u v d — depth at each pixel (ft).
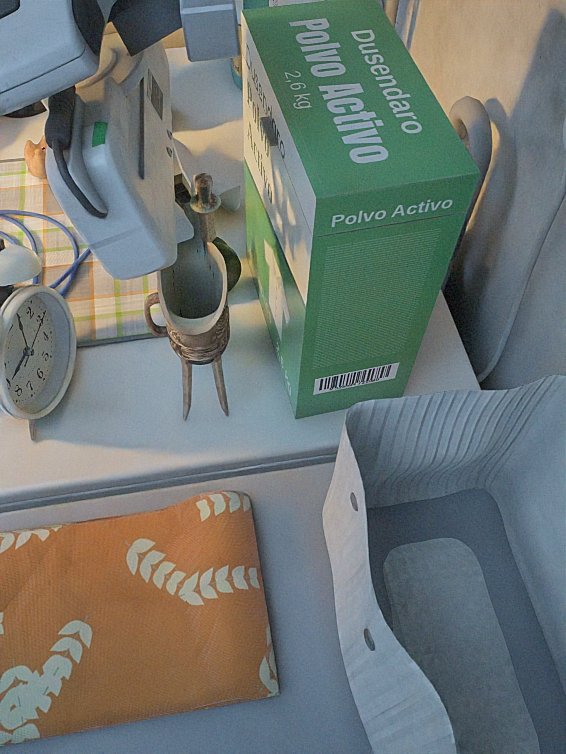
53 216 2.290
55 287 2.105
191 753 1.454
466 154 1.292
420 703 1.126
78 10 0.896
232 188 2.248
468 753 1.460
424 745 1.157
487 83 2.127
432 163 1.275
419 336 1.699
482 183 2.093
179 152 2.438
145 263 1.135
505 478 1.738
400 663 1.113
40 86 0.904
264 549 1.700
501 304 2.237
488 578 1.677
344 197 1.230
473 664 1.558
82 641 1.551
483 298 2.367
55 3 0.885
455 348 2.055
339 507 1.487
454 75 2.356
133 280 2.148
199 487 1.786
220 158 2.490
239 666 1.463
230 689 1.441
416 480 1.734
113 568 1.643
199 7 0.984
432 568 1.677
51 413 1.893
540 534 1.536
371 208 1.272
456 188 1.284
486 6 2.068
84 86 1.159
